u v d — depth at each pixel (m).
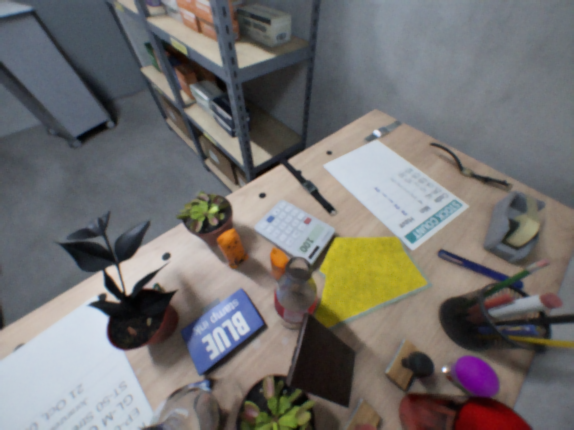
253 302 0.370
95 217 1.500
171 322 0.319
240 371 0.315
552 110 0.469
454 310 0.363
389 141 0.629
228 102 1.160
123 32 1.474
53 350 0.325
